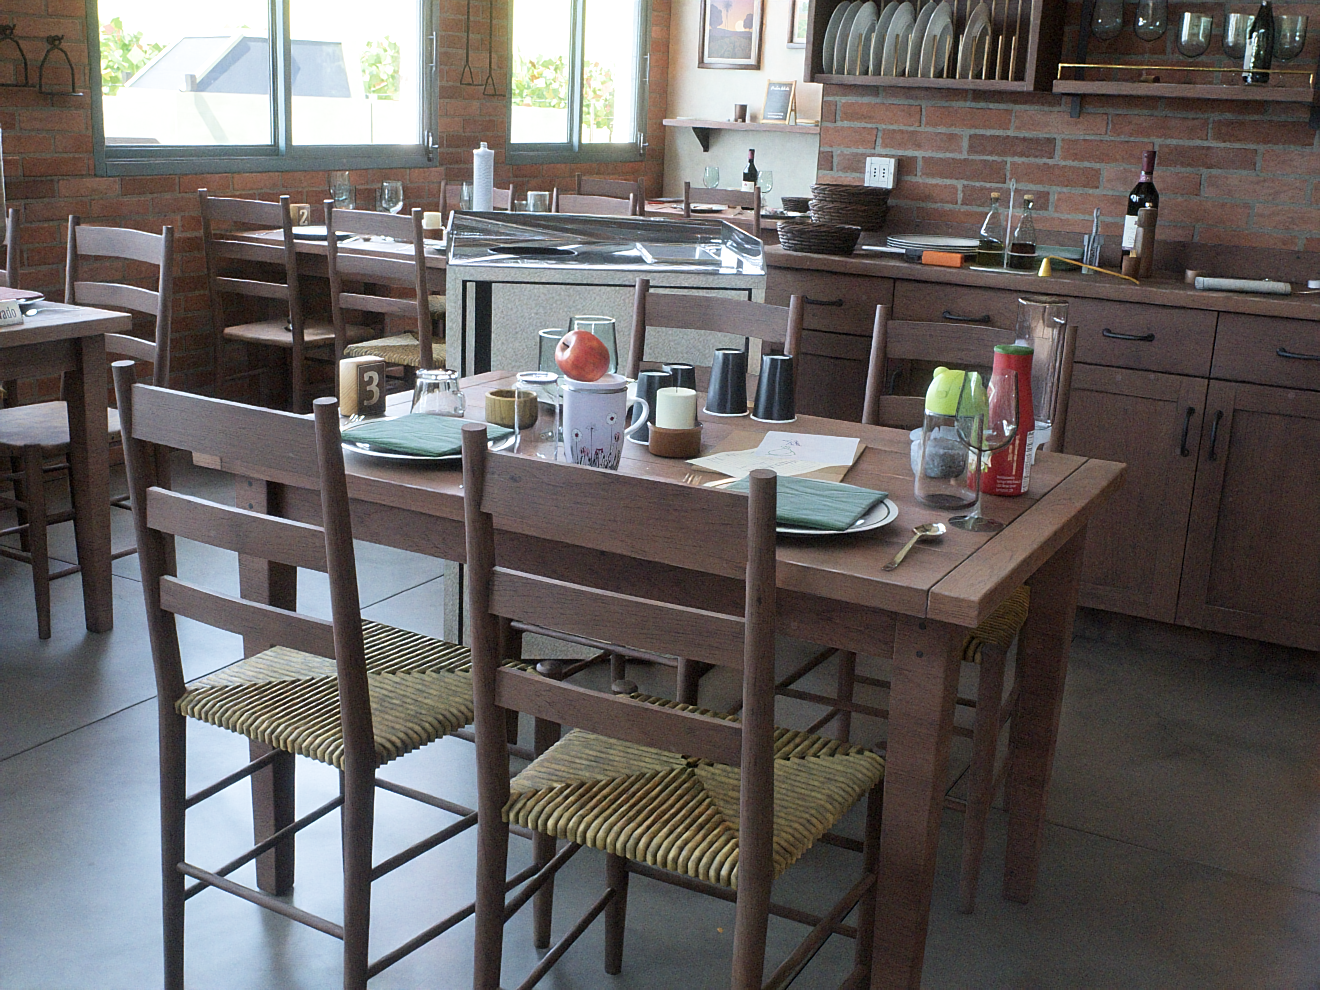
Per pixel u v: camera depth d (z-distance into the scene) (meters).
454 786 2.789
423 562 4.094
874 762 1.910
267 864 2.376
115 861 2.468
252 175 5.298
